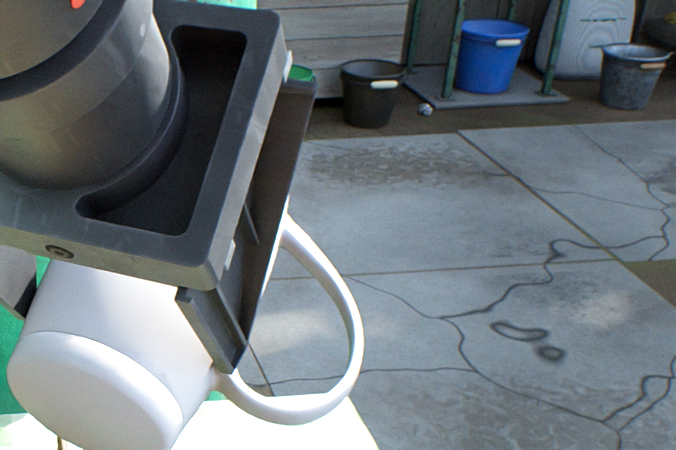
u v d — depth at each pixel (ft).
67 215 0.865
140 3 0.730
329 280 1.209
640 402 6.957
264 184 1.019
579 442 6.594
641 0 13.563
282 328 8.009
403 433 6.755
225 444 2.665
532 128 11.809
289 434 2.693
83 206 0.881
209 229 0.818
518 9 13.742
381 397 7.130
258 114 0.853
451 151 11.241
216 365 1.108
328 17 12.024
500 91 12.780
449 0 13.631
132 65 0.751
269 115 0.889
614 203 9.882
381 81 11.566
